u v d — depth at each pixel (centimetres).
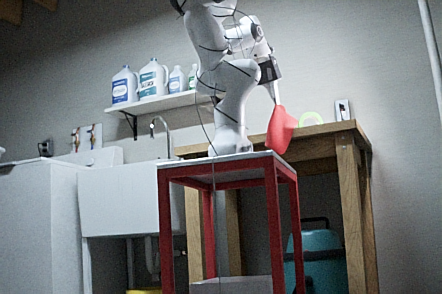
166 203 149.5
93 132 318.0
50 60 352.2
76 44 343.3
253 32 189.2
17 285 237.2
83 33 342.3
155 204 225.2
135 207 229.6
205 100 286.8
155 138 300.9
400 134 240.1
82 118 328.8
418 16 244.9
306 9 272.8
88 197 241.8
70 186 251.1
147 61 313.3
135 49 319.2
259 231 263.4
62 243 238.6
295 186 180.3
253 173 173.3
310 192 255.2
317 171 245.8
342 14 263.2
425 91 237.9
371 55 252.8
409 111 239.9
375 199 240.4
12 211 246.3
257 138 205.9
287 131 200.4
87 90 331.1
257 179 185.6
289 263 202.3
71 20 350.1
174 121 297.2
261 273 259.0
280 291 133.8
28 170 245.7
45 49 356.7
